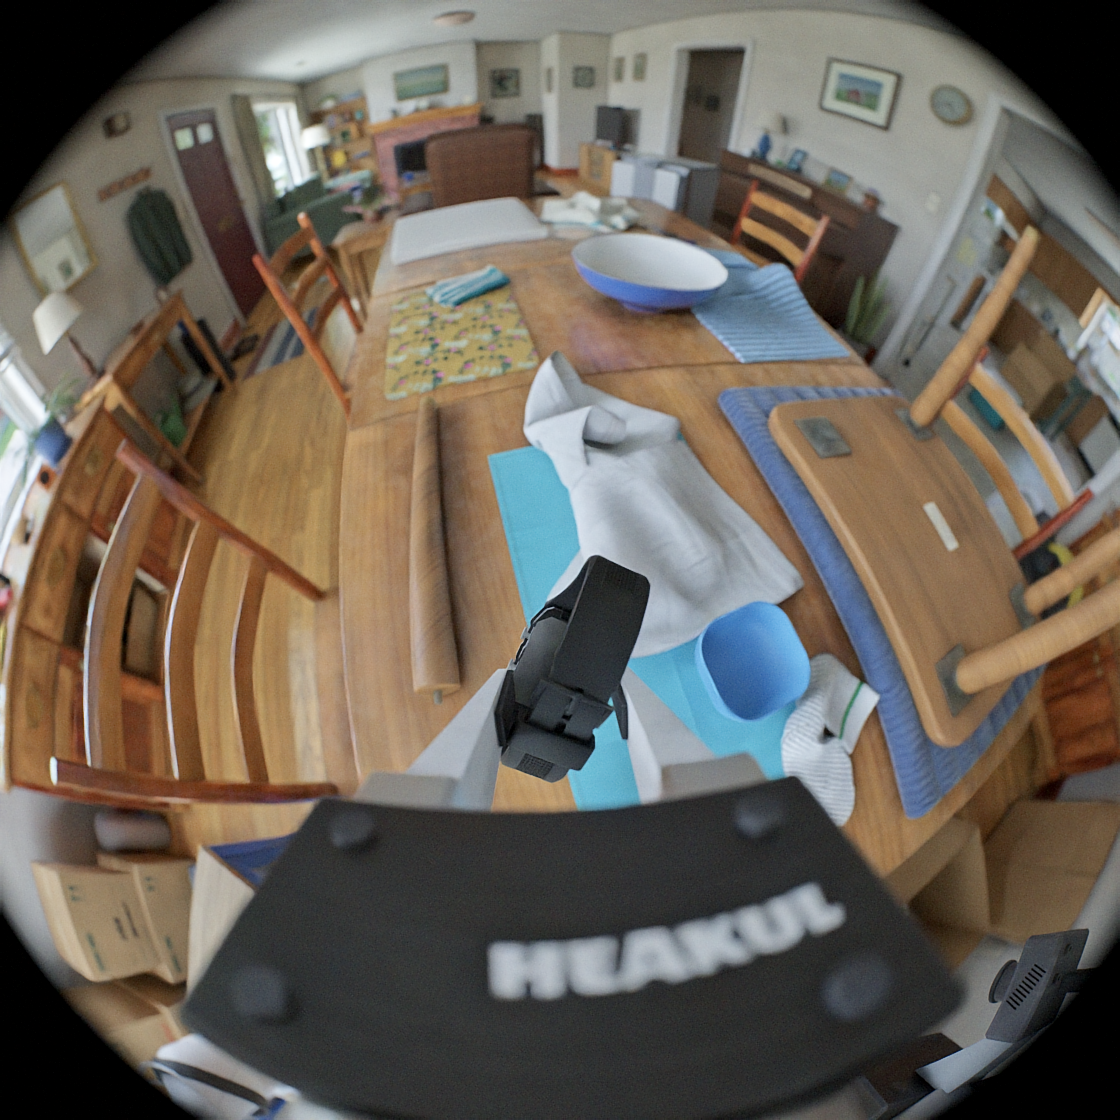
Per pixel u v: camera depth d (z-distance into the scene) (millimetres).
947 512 399
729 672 360
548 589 403
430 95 2651
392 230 963
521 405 522
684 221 987
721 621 355
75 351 573
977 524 394
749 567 414
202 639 1100
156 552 991
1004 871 525
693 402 534
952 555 368
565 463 439
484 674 365
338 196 2215
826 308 1719
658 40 1572
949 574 356
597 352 585
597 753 334
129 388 871
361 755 324
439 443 491
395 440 495
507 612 392
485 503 449
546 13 1270
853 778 312
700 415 522
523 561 416
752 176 1627
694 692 357
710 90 2553
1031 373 1453
